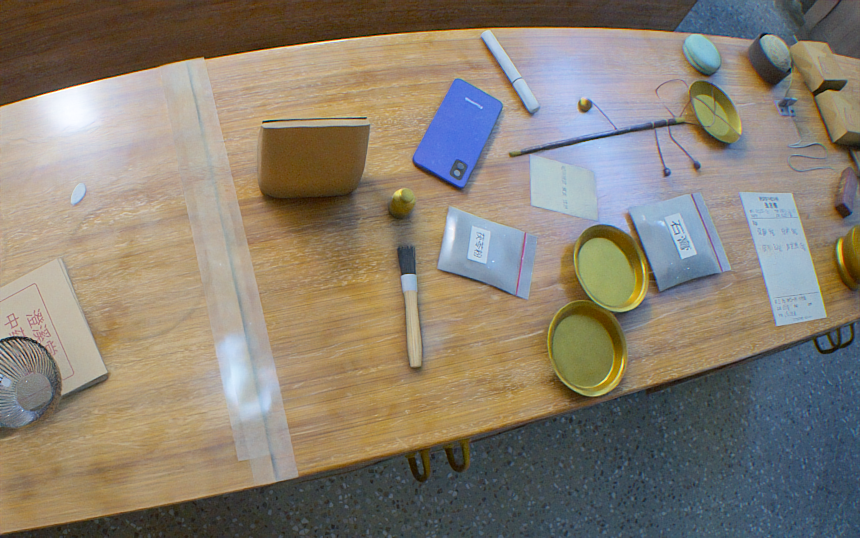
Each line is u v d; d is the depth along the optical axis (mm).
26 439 774
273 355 786
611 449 1612
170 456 768
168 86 851
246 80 851
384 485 1613
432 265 801
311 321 792
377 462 1234
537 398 770
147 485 763
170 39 1469
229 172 827
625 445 1613
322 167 745
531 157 825
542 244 804
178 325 794
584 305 771
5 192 830
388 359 782
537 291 793
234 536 1600
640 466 1601
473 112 830
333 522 1601
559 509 1590
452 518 1595
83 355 780
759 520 1557
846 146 838
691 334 780
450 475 1613
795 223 808
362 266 802
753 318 782
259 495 1616
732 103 830
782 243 802
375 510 1603
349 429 769
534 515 1589
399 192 776
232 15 1423
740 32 1870
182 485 762
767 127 840
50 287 795
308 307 795
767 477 1579
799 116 846
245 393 778
